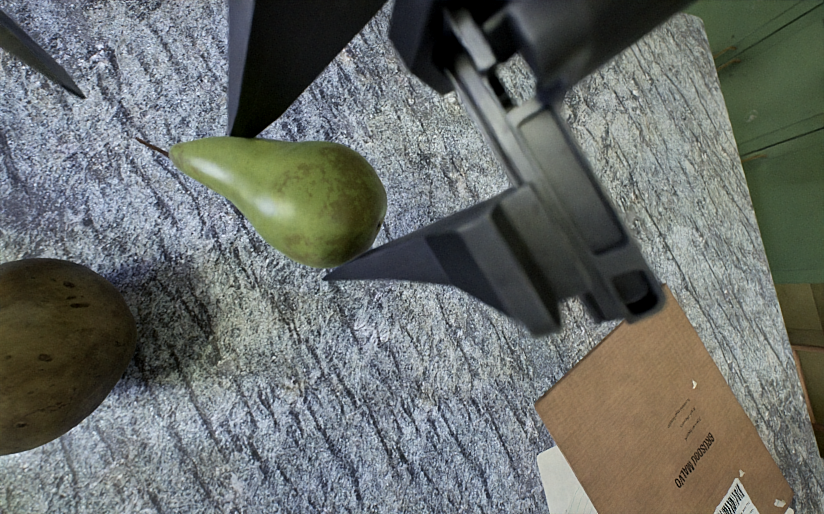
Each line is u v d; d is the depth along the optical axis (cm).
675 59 37.2
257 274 20.0
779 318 33.8
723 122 37.6
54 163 18.1
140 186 19.1
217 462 17.7
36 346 11.9
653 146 33.2
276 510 18.0
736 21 108.8
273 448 18.5
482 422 22.4
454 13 5.1
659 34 37.3
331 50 9.9
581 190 6.4
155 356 17.8
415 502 20.2
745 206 35.8
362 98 24.5
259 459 18.2
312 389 19.7
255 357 19.1
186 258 19.1
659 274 30.0
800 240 94.6
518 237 6.0
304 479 18.7
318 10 8.4
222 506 17.4
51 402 12.2
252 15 7.3
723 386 29.1
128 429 16.8
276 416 18.9
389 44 26.2
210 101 21.2
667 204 32.1
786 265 97.8
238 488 17.7
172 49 21.2
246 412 18.5
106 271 17.9
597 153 30.7
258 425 18.5
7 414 11.3
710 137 36.3
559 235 5.8
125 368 15.6
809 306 124.0
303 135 22.6
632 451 24.9
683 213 32.6
